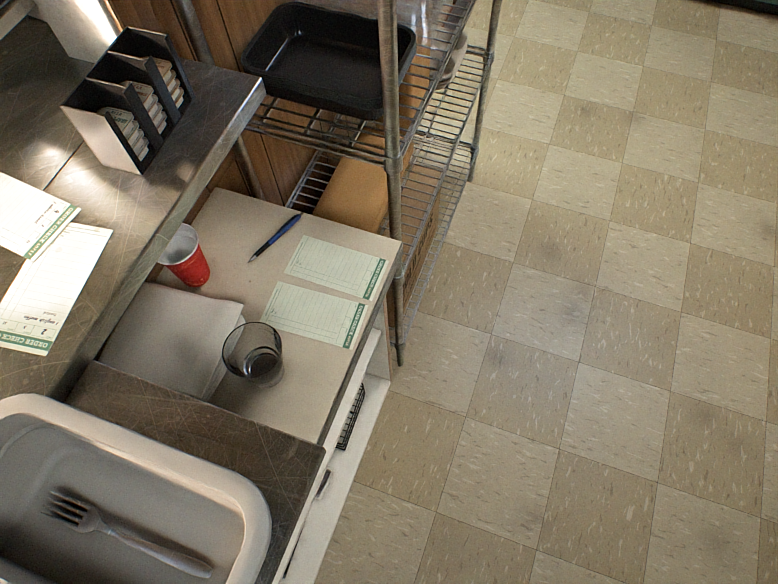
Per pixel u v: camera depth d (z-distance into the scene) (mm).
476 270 2037
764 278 2008
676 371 1845
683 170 2247
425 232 1672
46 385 591
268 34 1008
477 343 1901
